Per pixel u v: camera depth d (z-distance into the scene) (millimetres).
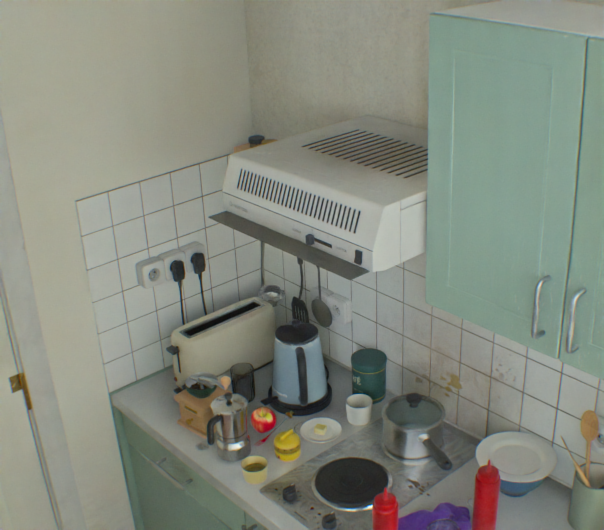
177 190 2398
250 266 2679
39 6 1954
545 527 1880
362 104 2136
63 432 2377
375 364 2311
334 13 2100
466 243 1575
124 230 2319
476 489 1815
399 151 1841
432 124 1541
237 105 2456
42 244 2168
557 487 2003
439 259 1643
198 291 2567
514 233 1480
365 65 2081
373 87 2086
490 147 1457
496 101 1414
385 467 2103
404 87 2008
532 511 1932
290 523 1938
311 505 1986
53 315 2256
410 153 1826
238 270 2650
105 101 2162
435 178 1581
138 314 2441
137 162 2288
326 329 2556
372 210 1570
